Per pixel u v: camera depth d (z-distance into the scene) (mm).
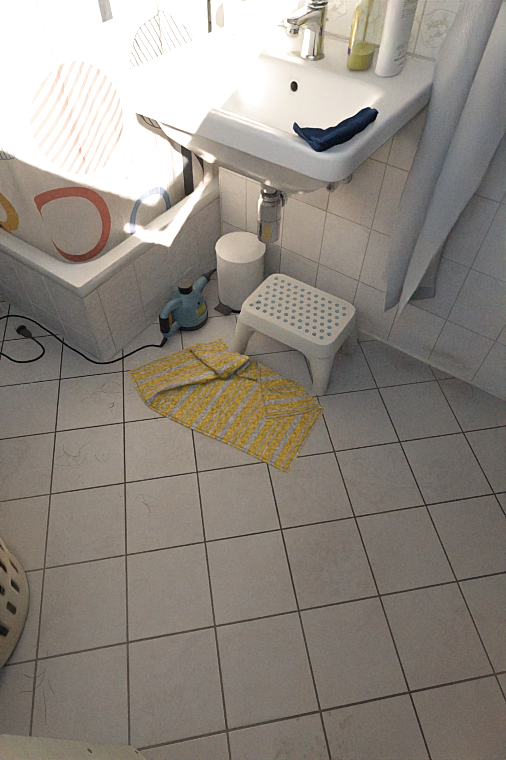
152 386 1584
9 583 1055
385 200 1367
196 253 1792
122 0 1141
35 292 1603
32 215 1441
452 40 968
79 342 1667
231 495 1363
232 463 1424
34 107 1122
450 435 1491
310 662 1118
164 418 1516
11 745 460
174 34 1315
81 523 1309
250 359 1620
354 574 1237
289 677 1099
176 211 1606
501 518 1332
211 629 1156
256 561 1254
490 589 1219
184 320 1690
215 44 1144
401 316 1606
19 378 1604
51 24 1045
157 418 1517
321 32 1057
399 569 1246
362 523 1319
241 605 1189
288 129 1143
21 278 1595
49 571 1232
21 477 1388
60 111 1159
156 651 1127
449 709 1066
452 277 1402
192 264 1804
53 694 1073
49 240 1509
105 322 1549
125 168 1401
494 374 1539
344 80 1039
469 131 1020
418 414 1537
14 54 1031
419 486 1387
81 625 1158
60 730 1034
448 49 980
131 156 1396
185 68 1092
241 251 1625
